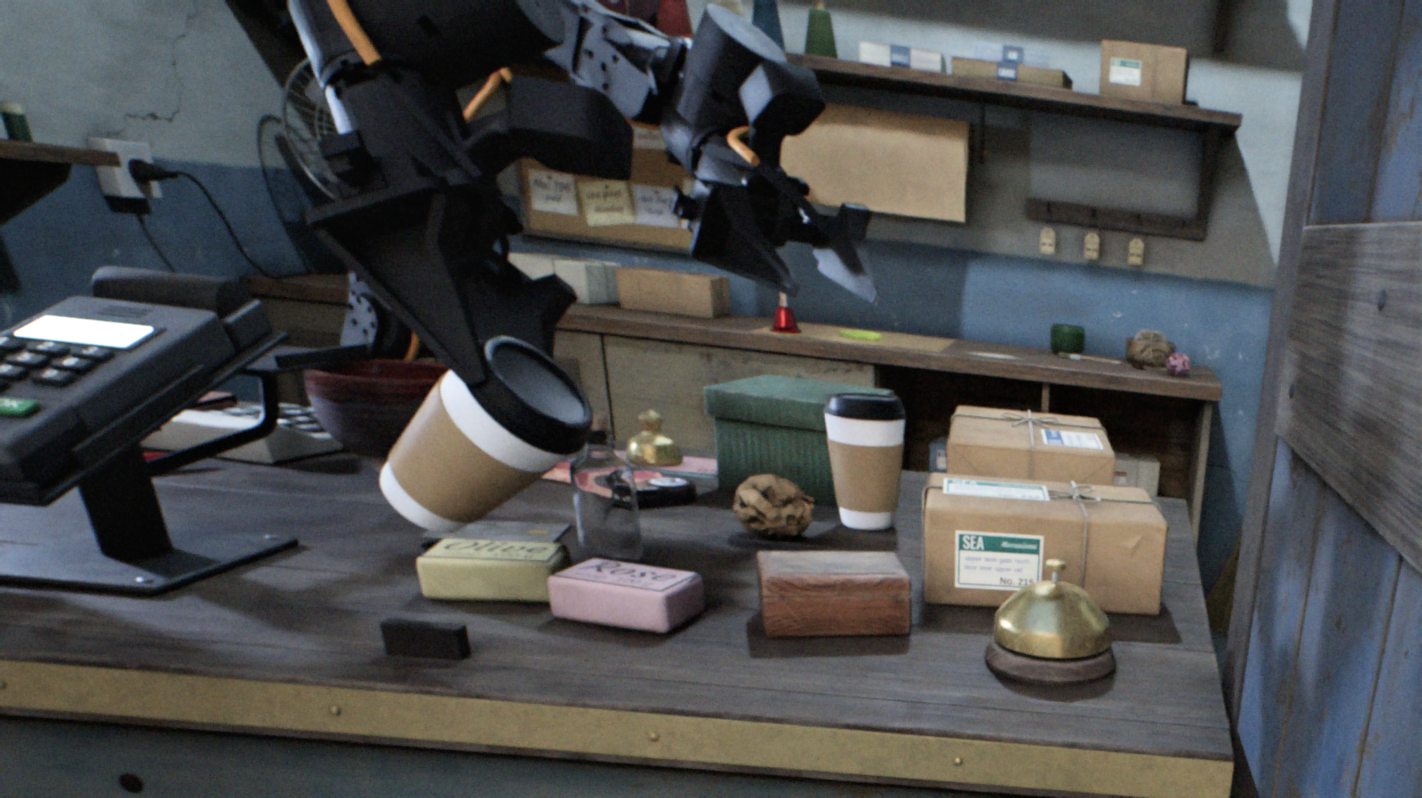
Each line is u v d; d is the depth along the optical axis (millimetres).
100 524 659
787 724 585
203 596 645
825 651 676
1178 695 675
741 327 2274
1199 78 2363
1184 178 2447
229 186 2088
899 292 2527
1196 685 694
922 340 2444
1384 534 344
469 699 570
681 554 821
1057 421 1028
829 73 2162
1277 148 2428
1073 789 608
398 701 569
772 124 830
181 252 1995
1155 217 2463
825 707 600
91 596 626
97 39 1805
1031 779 604
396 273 520
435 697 569
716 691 603
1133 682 686
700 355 2232
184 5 1961
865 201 2274
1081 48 2330
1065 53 2333
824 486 999
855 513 930
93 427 603
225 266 2094
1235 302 2566
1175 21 2315
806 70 818
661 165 2387
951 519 753
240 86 2095
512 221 580
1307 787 436
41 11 1711
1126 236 2494
